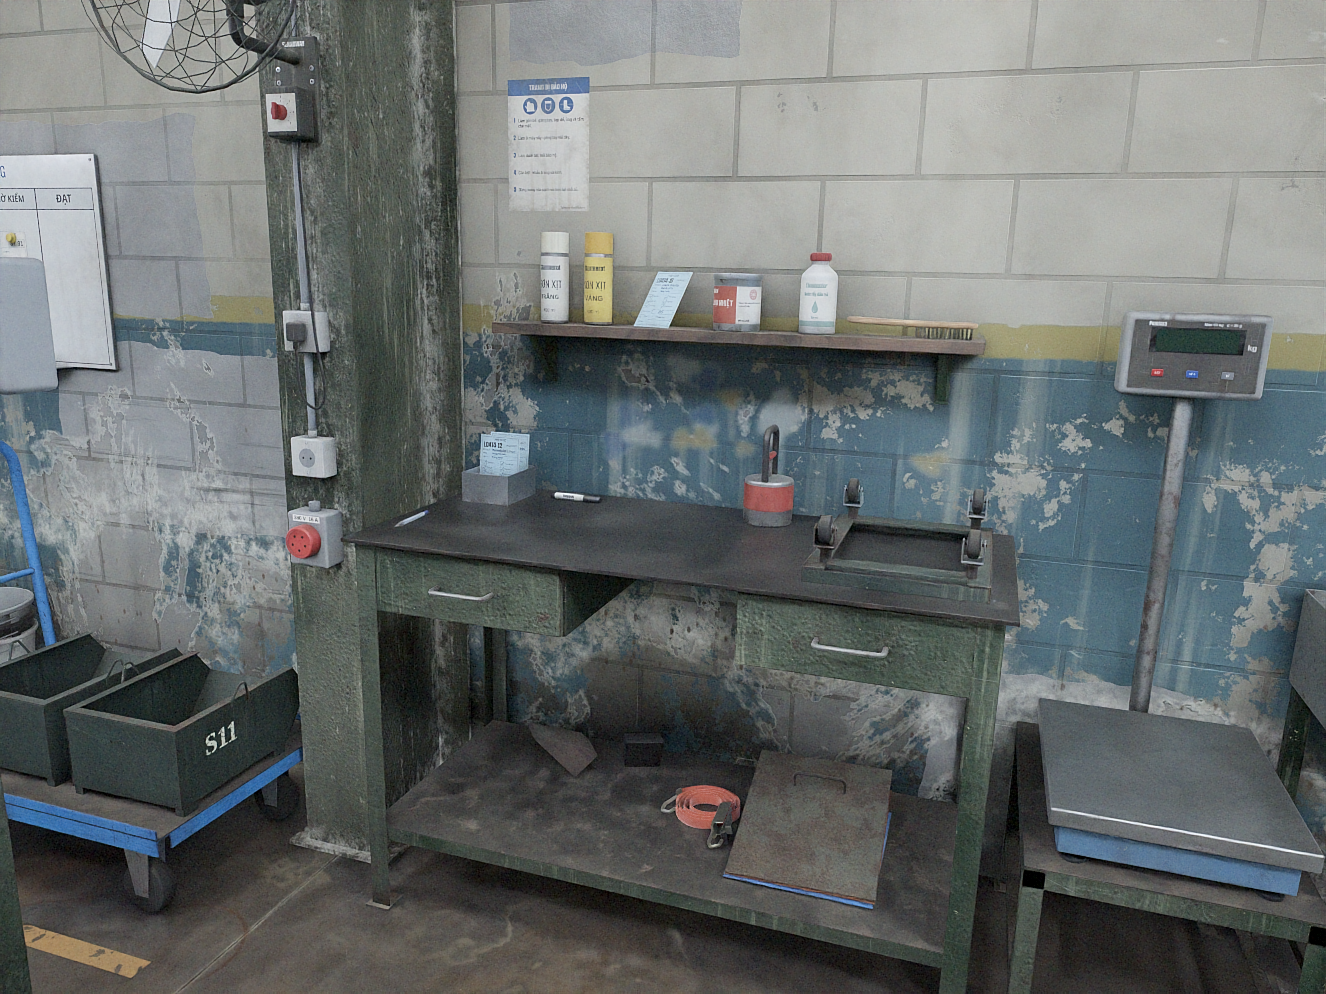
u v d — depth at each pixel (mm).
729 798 2214
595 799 2235
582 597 1944
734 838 2093
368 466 2297
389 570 1958
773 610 1713
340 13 1908
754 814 2072
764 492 2113
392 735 2507
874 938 1786
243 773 2232
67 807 2073
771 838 2010
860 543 2015
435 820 2132
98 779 2096
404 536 1977
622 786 2296
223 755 2140
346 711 2260
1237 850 1535
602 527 2091
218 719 2115
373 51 2167
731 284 2080
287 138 1955
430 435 2541
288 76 1951
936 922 1832
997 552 1973
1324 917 1524
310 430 2092
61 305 2848
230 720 2151
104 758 2076
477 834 2082
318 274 2039
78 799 2105
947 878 1970
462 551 1880
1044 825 1767
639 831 2110
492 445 2339
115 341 2825
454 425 2511
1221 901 1558
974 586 1647
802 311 2068
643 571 1781
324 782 2328
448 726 2718
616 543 1966
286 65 1947
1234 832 1556
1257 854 1527
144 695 2287
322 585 2206
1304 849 1513
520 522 2115
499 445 2333
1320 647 1832
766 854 1973
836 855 1962
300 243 2003
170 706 2368
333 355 2069
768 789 2136
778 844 1995
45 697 2436
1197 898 1564
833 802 2091
